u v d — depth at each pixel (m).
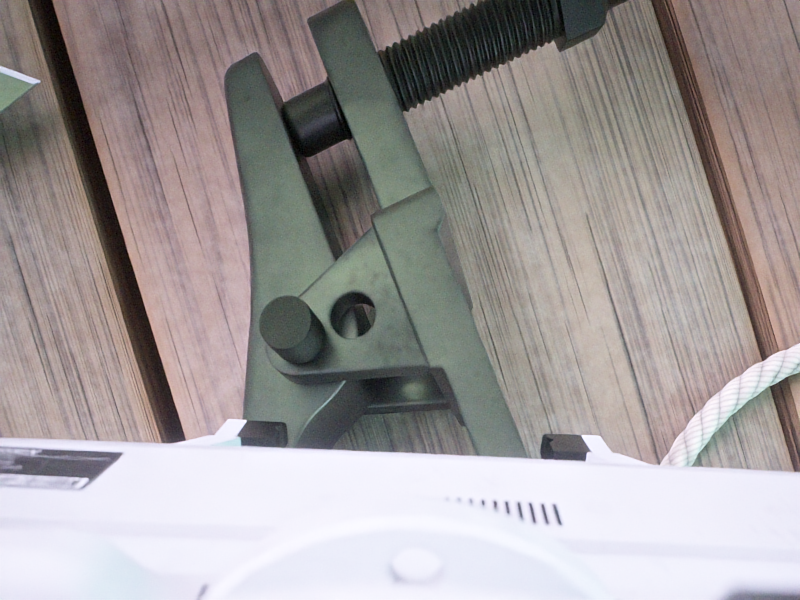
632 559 0.108
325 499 0.116
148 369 0.237
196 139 0.223
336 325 0.188
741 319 0.234
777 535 0.113
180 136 0.223
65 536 0.076
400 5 0.225
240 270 0.225
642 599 0.093
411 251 0.173
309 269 0.193
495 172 0.228
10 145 0.219
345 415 0.205
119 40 0.221
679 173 0.231
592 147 0.229
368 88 0.188
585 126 0.229
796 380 0.237
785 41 0.233
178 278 0.224
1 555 0.073
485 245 0.229
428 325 0.171
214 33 0.222
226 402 0.226
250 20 0.223
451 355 0.170
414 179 0.185
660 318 0.232
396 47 0.195
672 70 0.232
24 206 0.220
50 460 0.124
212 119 0.223
